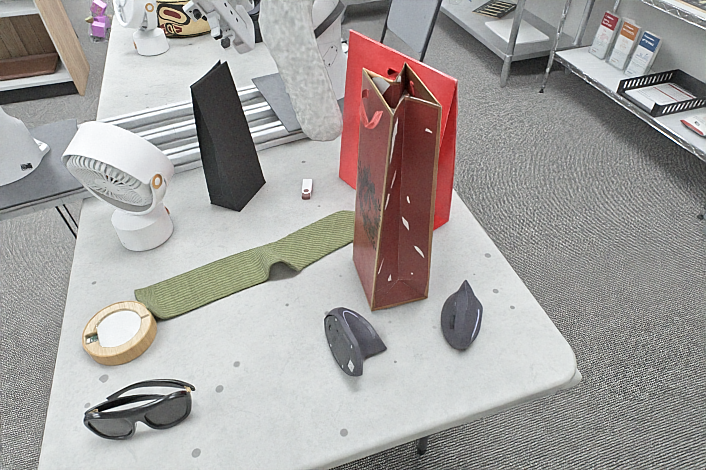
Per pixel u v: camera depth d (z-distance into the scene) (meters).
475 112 2.595
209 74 0.781
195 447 0.601
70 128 1.076
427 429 0.617
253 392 0.653
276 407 0.637
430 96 0.530
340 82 1.136
